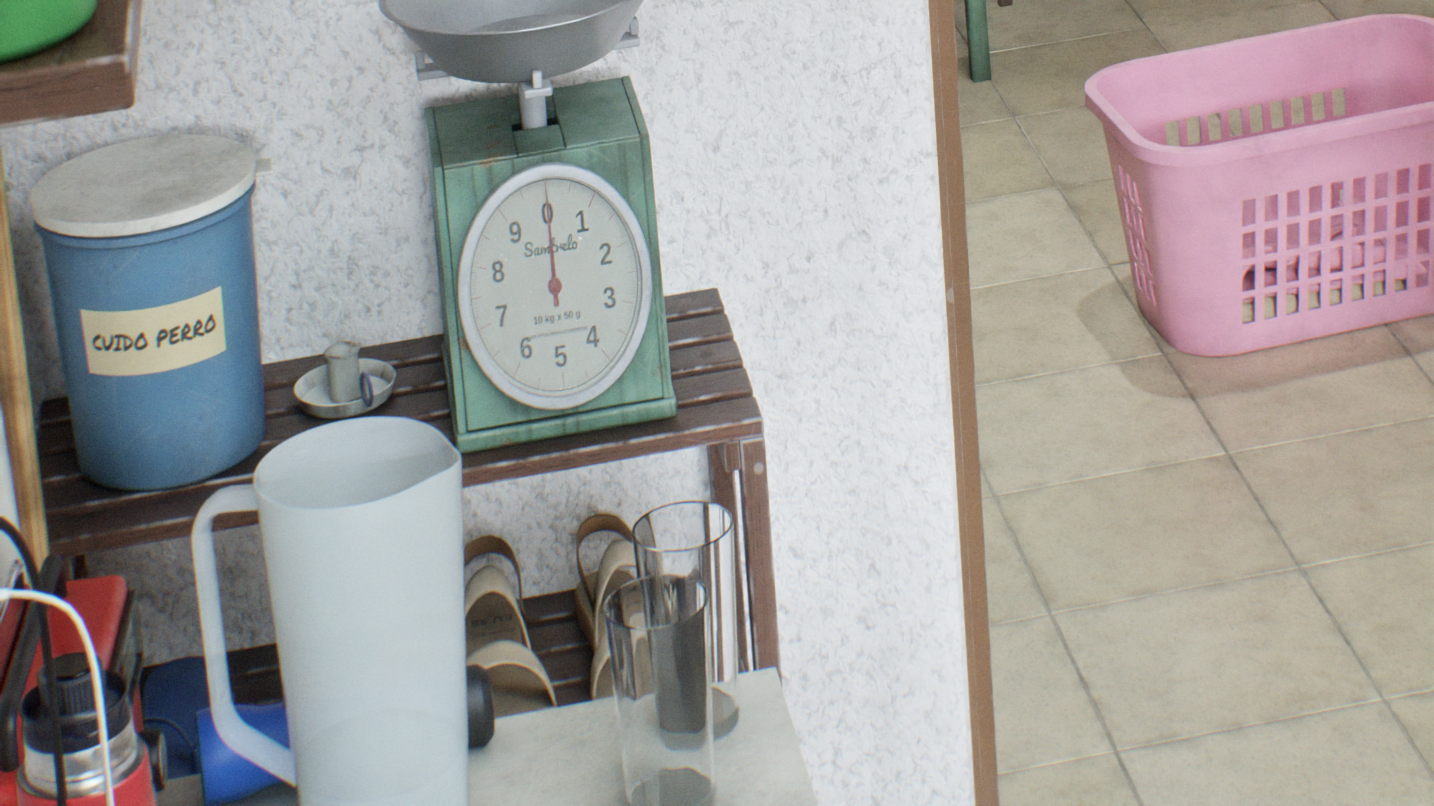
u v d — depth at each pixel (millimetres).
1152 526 4476
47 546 2680
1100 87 5103
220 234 2831
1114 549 4428
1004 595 4343
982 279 5277
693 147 3108
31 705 1846
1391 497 4485
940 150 3353
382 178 3063
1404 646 4128
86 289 2813
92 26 1500
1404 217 5236
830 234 3148
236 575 3113
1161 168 4849
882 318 3173
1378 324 4979
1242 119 5196
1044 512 4542
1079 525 4498
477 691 2323
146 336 2813
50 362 3043
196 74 3015
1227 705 4043
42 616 1764
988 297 5212
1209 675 4110
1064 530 4490
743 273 3141
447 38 2805
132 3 1529
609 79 2999
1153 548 4420
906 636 3241
